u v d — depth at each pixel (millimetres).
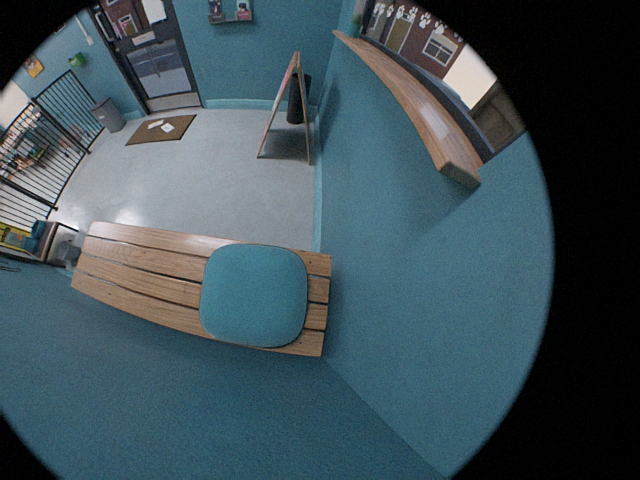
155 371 306
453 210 173
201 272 569
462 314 138
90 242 625
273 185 1192
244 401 276
